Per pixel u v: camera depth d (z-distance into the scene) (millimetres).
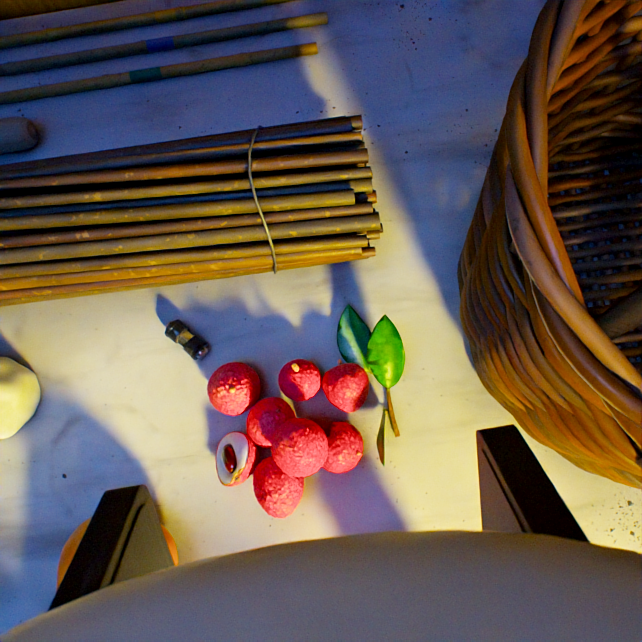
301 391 366
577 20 214
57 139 444
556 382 231
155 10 464
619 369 186
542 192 198
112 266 342
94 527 56
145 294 413
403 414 385
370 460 380
